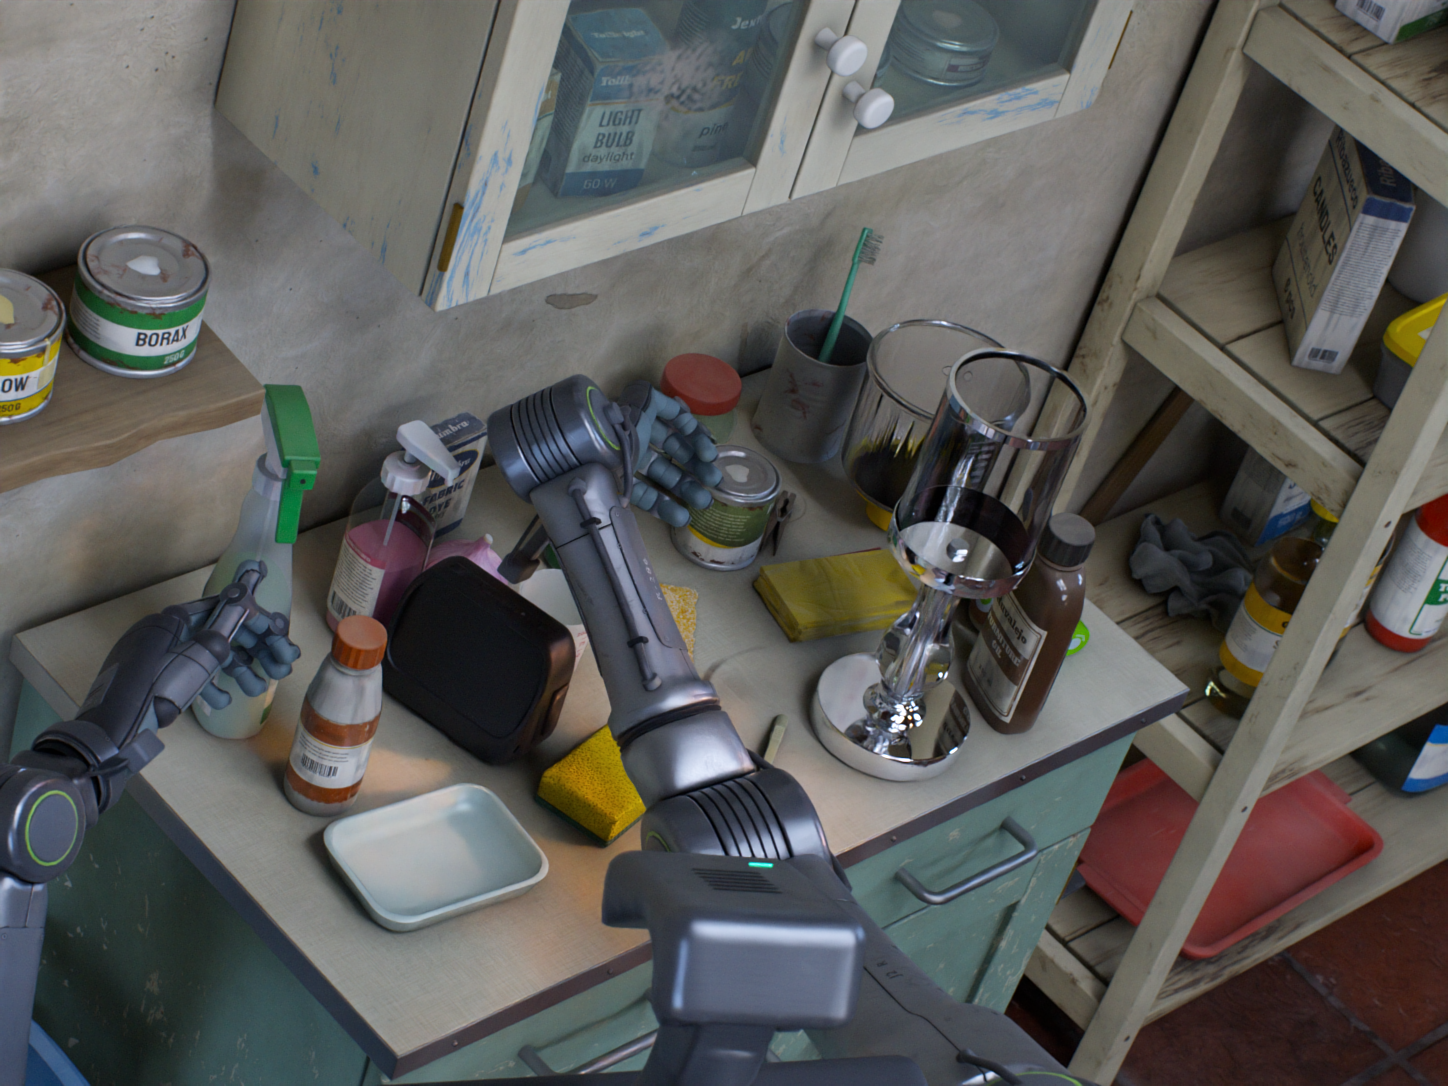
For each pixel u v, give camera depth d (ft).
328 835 8.388
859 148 8.279
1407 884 13.626
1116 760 9.771
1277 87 11.146
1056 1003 12.330
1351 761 13.405
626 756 8.262
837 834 8.895
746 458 9.490
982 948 10.106
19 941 7.655
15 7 7.389
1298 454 10.821
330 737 8.349
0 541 8.514
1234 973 12.493
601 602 8.307
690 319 9.841
